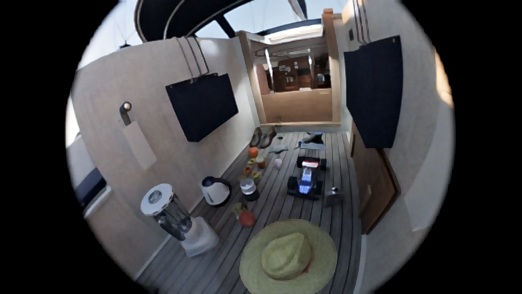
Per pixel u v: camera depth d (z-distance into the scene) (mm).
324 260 344
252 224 557
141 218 448
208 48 851
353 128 793
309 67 4508
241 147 1279
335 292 220
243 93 1298
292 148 1091
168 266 379
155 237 486
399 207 223
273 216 606
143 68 476
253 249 453
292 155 1010
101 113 319
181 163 710
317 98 1085
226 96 907
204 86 733
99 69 269
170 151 649
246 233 547
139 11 556
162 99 597
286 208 631
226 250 478
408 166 221
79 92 195
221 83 863
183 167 721
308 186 658
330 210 552
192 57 740
